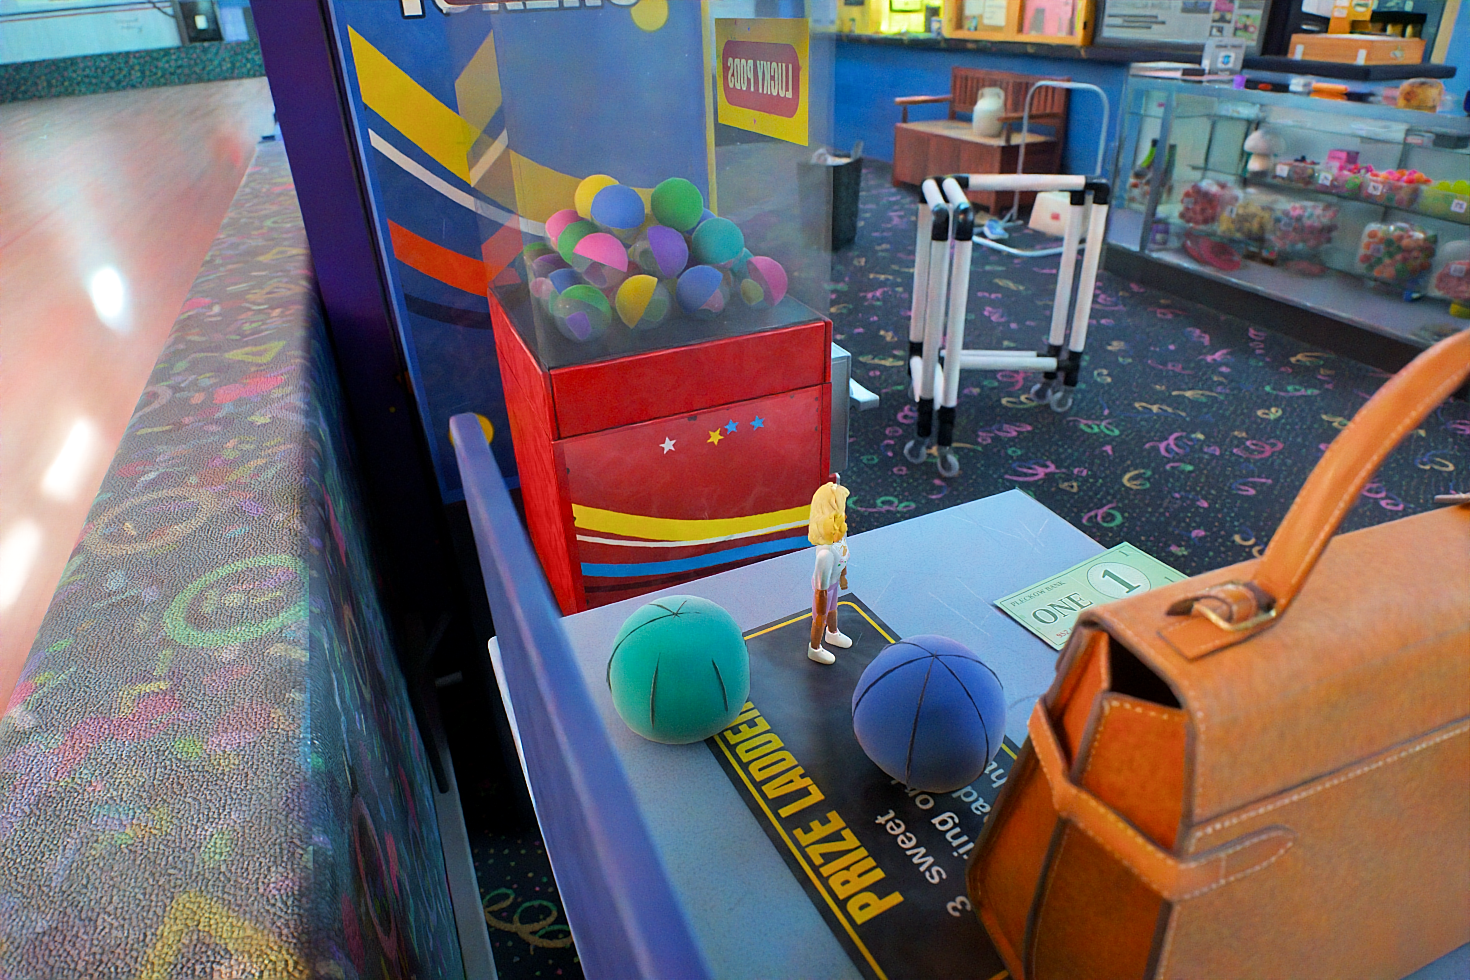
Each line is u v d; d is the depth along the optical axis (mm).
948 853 465
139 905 444
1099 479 2592
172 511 811
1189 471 2620
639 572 816
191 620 662
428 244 1001
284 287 1472
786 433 813
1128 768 295
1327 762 293
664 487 784
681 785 513
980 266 4610
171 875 461
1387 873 328
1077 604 651
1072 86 4689
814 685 584
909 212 5775
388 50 894
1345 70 3703
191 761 535
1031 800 372
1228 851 284
